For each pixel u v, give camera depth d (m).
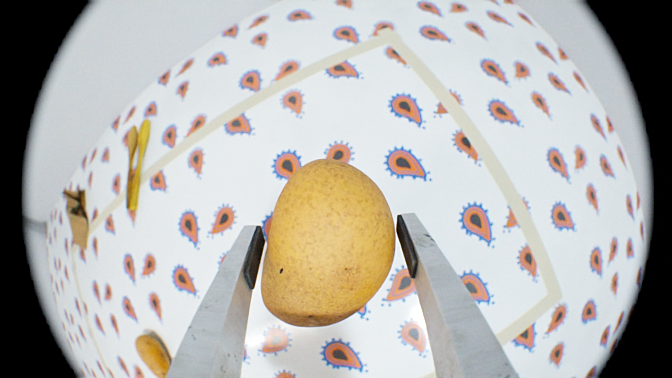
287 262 0.108
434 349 0.079
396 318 0.337
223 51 0.501
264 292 0.130
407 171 0.380
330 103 0.423
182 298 0.389
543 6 0.343
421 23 0.440
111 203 0.467
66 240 0.493
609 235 0.289
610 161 0.314
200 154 0.443
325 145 0.407
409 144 0.388
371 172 0.387
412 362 0.317
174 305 0.388
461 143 0.376
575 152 0.337
